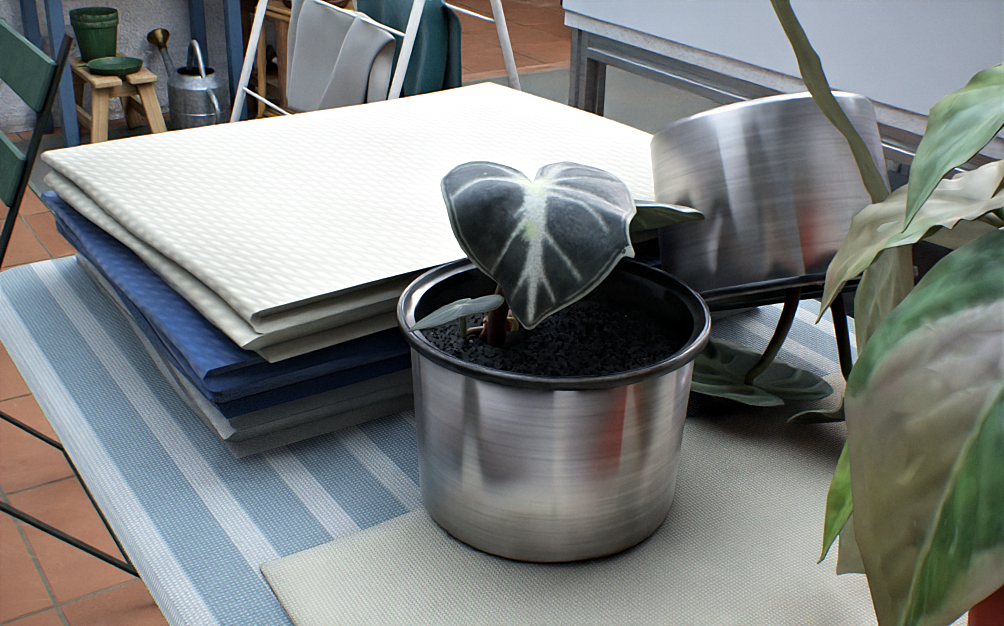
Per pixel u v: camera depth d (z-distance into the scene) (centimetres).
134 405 49.1
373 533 41.2
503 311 39.5
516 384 36.1
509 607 37.9
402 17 211.6
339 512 42.6
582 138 61.1
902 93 161.3
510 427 37.4
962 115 23.9
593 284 34.4
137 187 53.1
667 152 48.2
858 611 38.2
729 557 40.6
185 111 360.3
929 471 22.4
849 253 27.9
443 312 38.0
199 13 390.7
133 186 53.2
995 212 26.1
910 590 23.0
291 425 46.9
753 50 182.3
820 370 53.4
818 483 44.8
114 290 56.6
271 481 44.2
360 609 37.6
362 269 45.5
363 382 48.0
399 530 41.4
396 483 44.3
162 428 47.5
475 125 62.8
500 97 68.6
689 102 431.8
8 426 217.8
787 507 43.4
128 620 170.6
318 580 38.8
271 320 42.8
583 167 37.8
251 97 404.1
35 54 141.6
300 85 212.7
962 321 22.5
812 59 30.6
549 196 35.5
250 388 44.1
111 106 393.8
